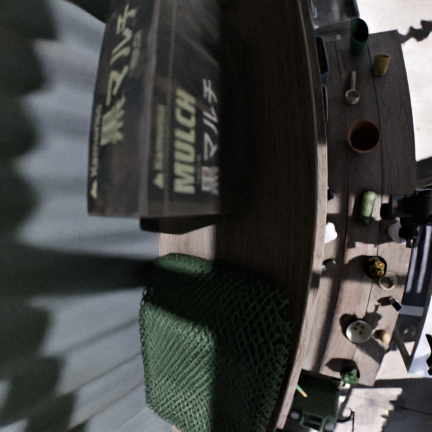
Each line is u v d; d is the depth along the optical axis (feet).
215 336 0.552
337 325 2.450
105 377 0.775
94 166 0.402
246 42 0.591
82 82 0.603
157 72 0.298
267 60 0.559
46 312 0.583
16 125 0.459
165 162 0.336
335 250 2.463
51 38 0.478
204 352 0.576
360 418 3.992
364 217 2.092
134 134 0.306
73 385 0.600
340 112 2.243
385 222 2.058
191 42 0.361
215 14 0.429
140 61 0.293
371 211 2.060
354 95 2.084
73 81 0.578
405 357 1.974
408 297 2.870
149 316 0.776
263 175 0.616
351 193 2.293
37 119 0.497
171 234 0.866
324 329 2.561
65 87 0.569
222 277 0.683
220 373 0.573
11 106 0.416
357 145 2.164
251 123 0.621
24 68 0.438
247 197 0.624
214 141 0.456
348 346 2.342
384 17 3.051
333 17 3.686
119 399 0.829
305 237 0.554
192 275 0.688
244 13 0.576
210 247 0.753
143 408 0.965
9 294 0.458
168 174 0.344
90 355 0.713
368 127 1.903
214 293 0.627
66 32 0.509
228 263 0.713
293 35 0.494
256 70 0.586
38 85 0.492
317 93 1.318
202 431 0.609
